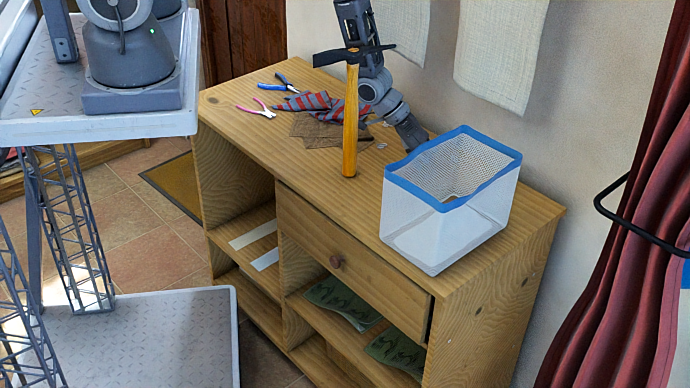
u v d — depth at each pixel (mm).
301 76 1949
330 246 1507
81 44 1298
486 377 1728
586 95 1370
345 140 1495
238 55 2747
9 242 1202
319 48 2003
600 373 1331
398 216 1452
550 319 1721
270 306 2165
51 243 1803
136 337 1921
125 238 2523
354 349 1721
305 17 1993
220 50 2830
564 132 1449
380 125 1746
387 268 1363
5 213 2622
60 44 1208
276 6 2396
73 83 1175
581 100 1384
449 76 1642
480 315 1476
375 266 1395
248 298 2190
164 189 2756
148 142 2988
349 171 1547
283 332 1973
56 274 2365
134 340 1912
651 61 1235
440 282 1296
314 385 2020
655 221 1131
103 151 2874
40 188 1683
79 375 1813
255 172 2139
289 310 1913
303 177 1557
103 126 1097
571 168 1474
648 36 1220
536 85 1455
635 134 1321
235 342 1916
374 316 1805
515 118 1537
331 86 1906
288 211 1593
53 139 1098
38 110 1100
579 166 1455
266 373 2050
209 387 1792
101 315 1983
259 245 2070
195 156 1936
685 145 1000
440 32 1605
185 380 1808
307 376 1970
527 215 1465
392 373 1665
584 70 1350
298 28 2043
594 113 1373
